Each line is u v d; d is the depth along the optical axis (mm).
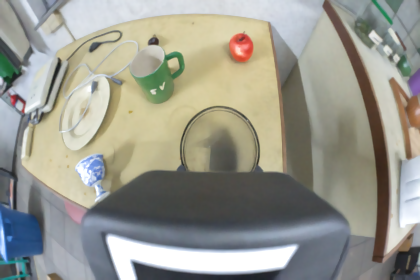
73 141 293
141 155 304
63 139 292
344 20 252
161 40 393
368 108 206
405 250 551
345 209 265
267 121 328
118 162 299
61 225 868
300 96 538
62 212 905
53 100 328
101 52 393
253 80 356
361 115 237
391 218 126
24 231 478
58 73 337
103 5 342
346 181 277
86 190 279
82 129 313
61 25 324
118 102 338
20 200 815
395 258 697
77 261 799
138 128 320
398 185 140
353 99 261
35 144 304
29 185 914
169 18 425
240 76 358
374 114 189
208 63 367
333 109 342
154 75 254
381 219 145
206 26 409
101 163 264
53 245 788
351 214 242
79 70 377
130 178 291
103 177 269
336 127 329
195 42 389
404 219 106
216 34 399
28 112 266
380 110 178
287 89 664
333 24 282
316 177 409
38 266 611
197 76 356
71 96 328
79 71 376
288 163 623
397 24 146
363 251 842
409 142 144
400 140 164
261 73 362
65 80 371
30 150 296
